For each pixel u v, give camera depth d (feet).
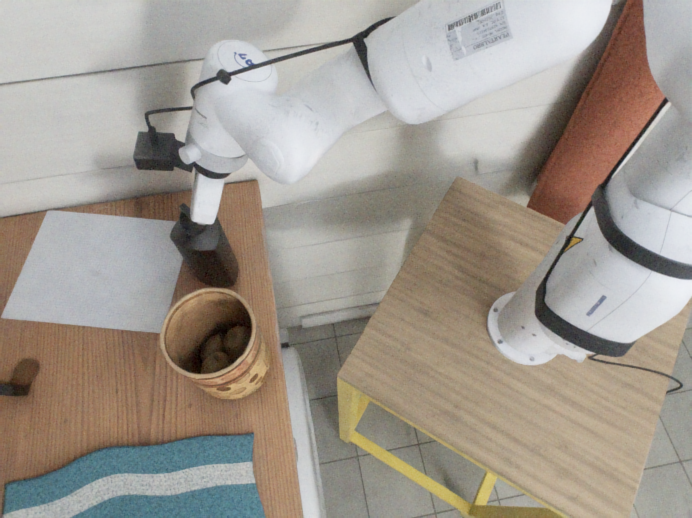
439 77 1.143
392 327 2.641
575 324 1.607
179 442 2.364
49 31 1.994
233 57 1.525
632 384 2.503
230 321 2.436
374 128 2.885
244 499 2.252
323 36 2.256
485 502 4.510
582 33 0.979
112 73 2.221
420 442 5.163
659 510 4.876
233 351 2.306
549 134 3.274
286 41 2.243
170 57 2.205
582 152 2.842
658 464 5.066
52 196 2.902
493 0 0.999
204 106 1.598
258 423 2.424
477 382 2.508
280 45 2.256
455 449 2.450
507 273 2.786
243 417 2.437
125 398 2.480
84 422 2.428
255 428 2.414
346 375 2.525
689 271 1.253
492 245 2.868
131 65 2.205
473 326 2.643
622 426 2.411
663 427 5.230
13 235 2.909
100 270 2.802
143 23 2.037
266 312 2.688
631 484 2.294
